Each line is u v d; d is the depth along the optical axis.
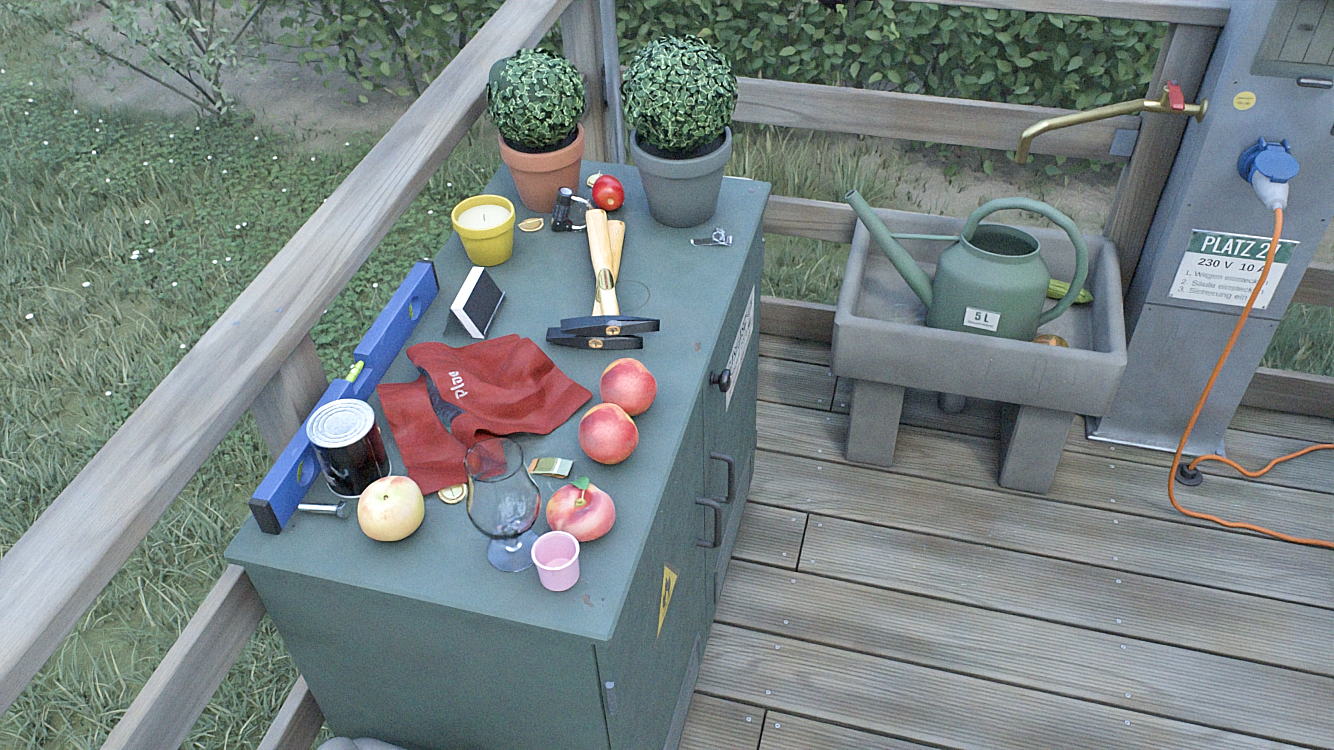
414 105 1.517
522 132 1.459
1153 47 3.582
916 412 2.272
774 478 2.143
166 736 1.107
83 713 2.321
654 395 1.237
